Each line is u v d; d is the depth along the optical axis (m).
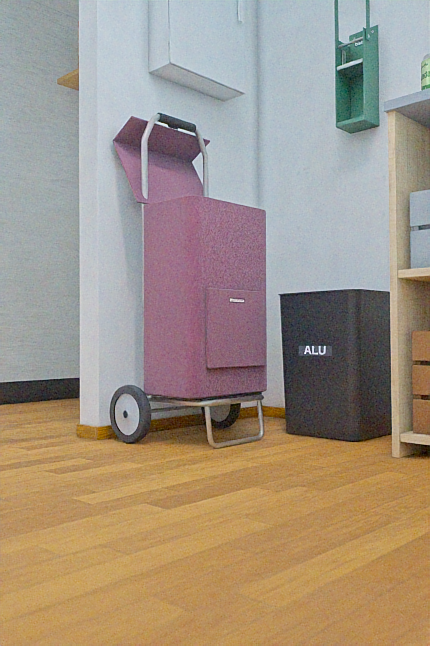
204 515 1.071
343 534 0.963
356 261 2.134
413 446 1.618
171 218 1.737
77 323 3.184
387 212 2.055
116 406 1.845
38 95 3.050
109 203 1.925
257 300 1.849
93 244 1.908
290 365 1.946
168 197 1.947
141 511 1.099
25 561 0.857
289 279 2.331
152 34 2.034
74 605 0.715
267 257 2.406
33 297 3.009
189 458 1.576
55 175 3.109
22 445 1.786
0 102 2.907
